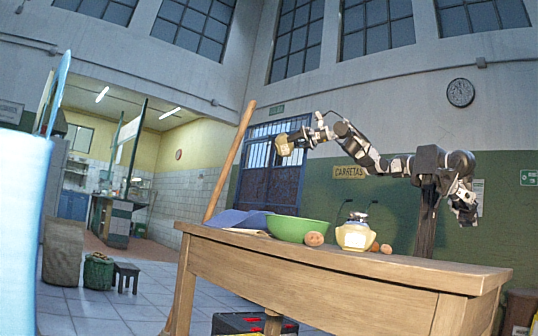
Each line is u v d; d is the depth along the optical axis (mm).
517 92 2227
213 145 6560
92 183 7919
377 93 3667
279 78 5413
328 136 1144
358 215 728
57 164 4036
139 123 5815
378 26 3859
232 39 5757
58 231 2449
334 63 4310
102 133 8022
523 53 2131
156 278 3799
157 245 7448
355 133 1157
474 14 2674
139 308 2465
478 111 2600
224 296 3563
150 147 8923
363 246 699
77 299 2225
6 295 188
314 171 4304
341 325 536
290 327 1938
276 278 688
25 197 202
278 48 5599
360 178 3704
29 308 204
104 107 7246
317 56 4751
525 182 2133
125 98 6467
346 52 4282
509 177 2282
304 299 616
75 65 4043
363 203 3614
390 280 452
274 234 772
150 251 6144
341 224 3810
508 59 2271
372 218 3483
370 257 535
